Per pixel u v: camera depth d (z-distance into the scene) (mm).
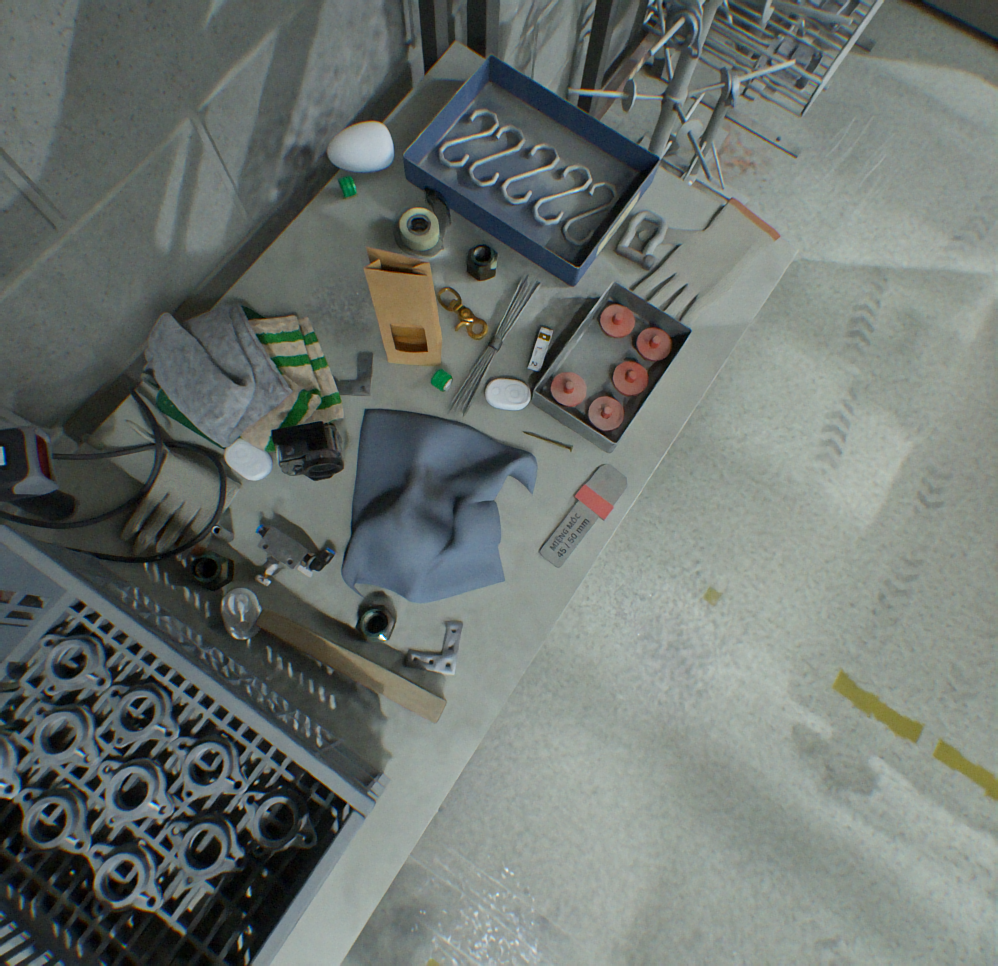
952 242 1987
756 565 1697
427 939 1440
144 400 836
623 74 1813
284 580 786
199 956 671
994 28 2137
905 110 2107
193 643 687
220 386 772
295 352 844
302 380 832
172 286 884
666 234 939
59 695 727
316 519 808
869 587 1697
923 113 2107
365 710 752
